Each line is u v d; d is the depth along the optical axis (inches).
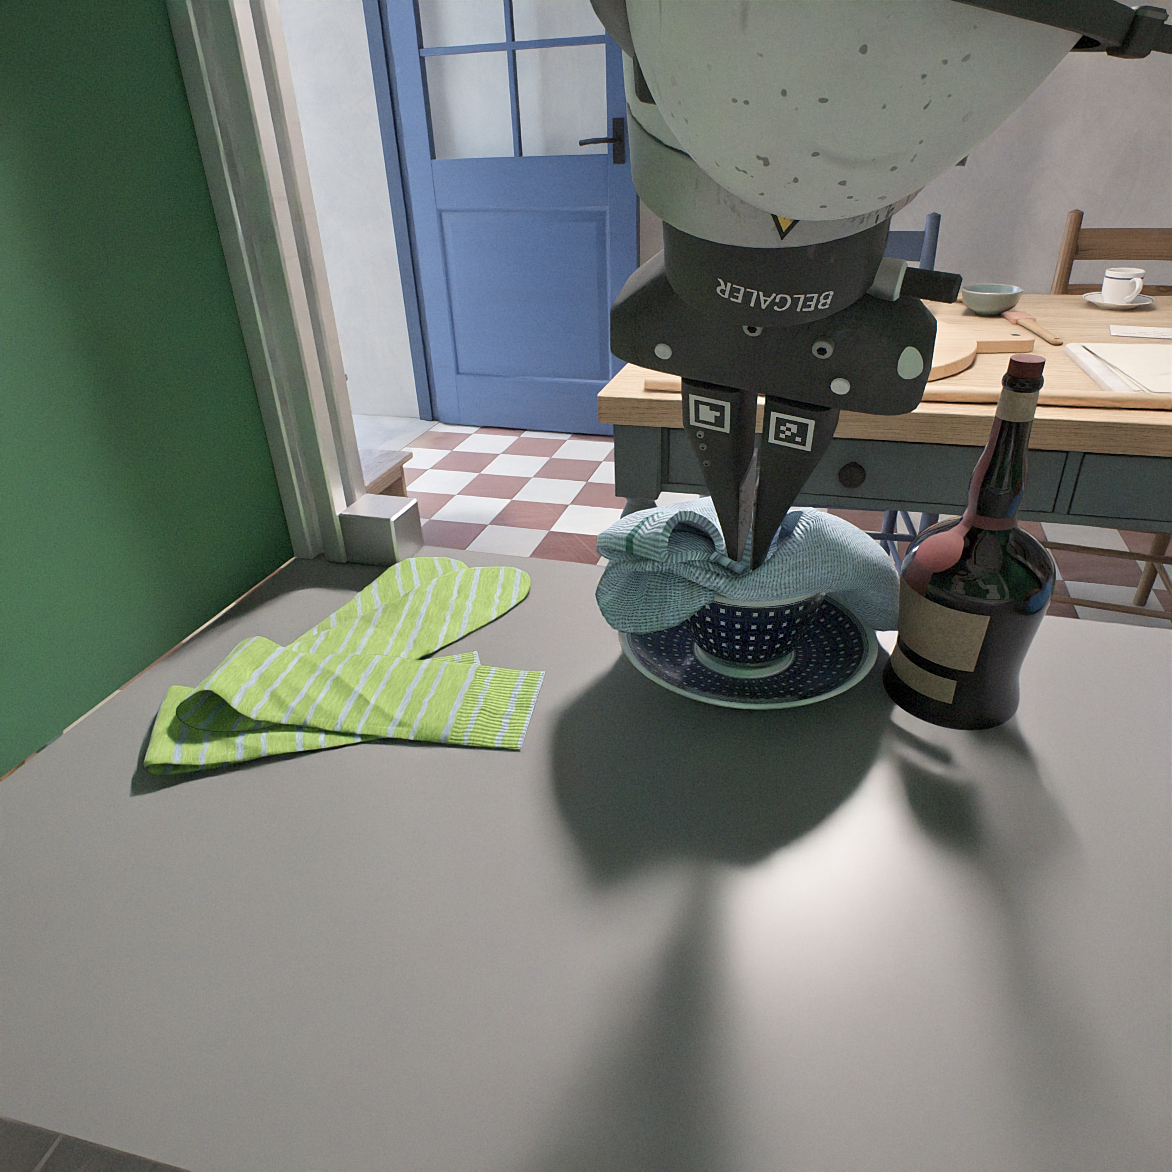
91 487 15.89
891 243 73.11
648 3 5.13
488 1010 10.57
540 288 120.72
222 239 18.24
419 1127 9.36
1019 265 106.07
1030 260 105.47
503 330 125.67
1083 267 104.18
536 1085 9.72
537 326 123.62
